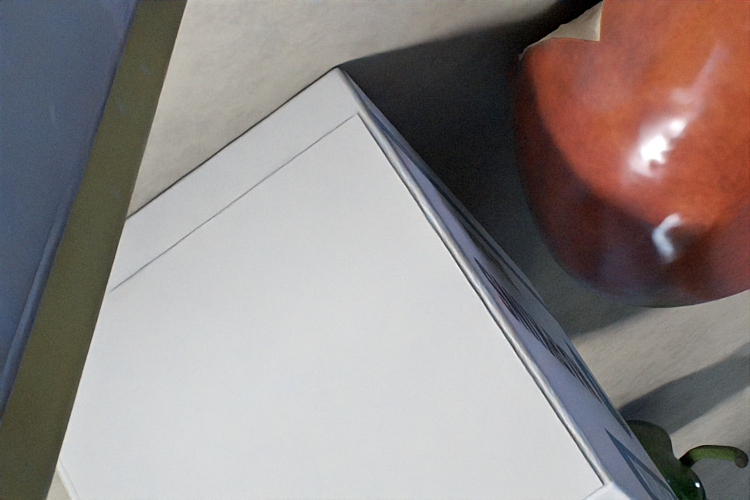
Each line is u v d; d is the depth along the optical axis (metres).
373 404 0.287
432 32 0.319
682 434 0.758
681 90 0.293
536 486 0.273
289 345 0.295
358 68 0.315
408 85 0.332
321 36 0.298
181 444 0.297
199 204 0.310
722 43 0.290
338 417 0.289
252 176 0.308
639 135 0.299
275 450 0.291
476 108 0.357
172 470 0.296
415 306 0.290
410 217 0.295
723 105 0.293
